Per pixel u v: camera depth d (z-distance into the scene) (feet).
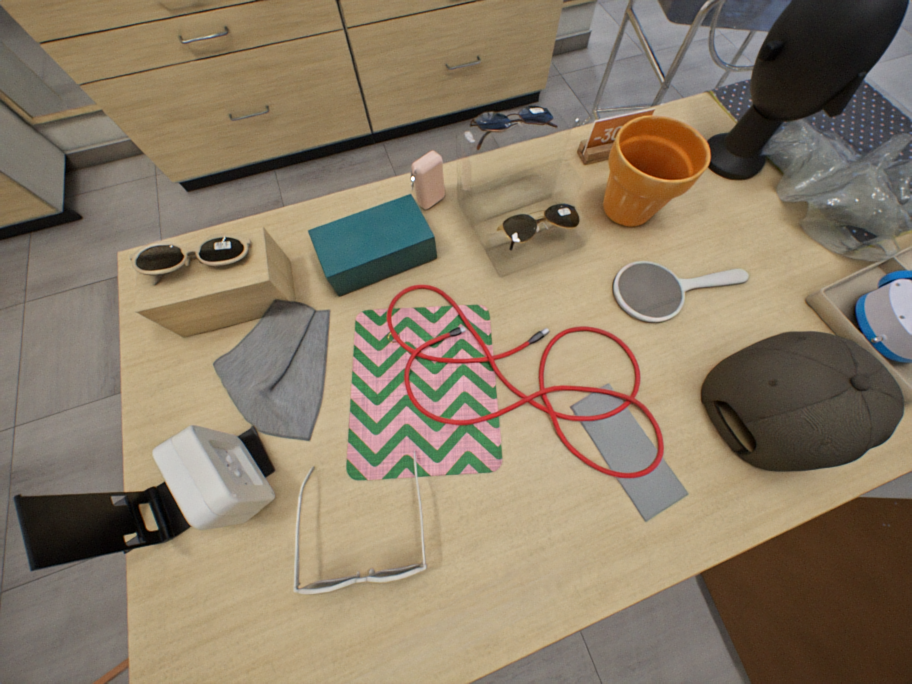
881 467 1.622
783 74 1.751
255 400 1.638
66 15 3.722
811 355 1.388
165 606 1.416
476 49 5.442
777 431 1.396
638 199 1.853
